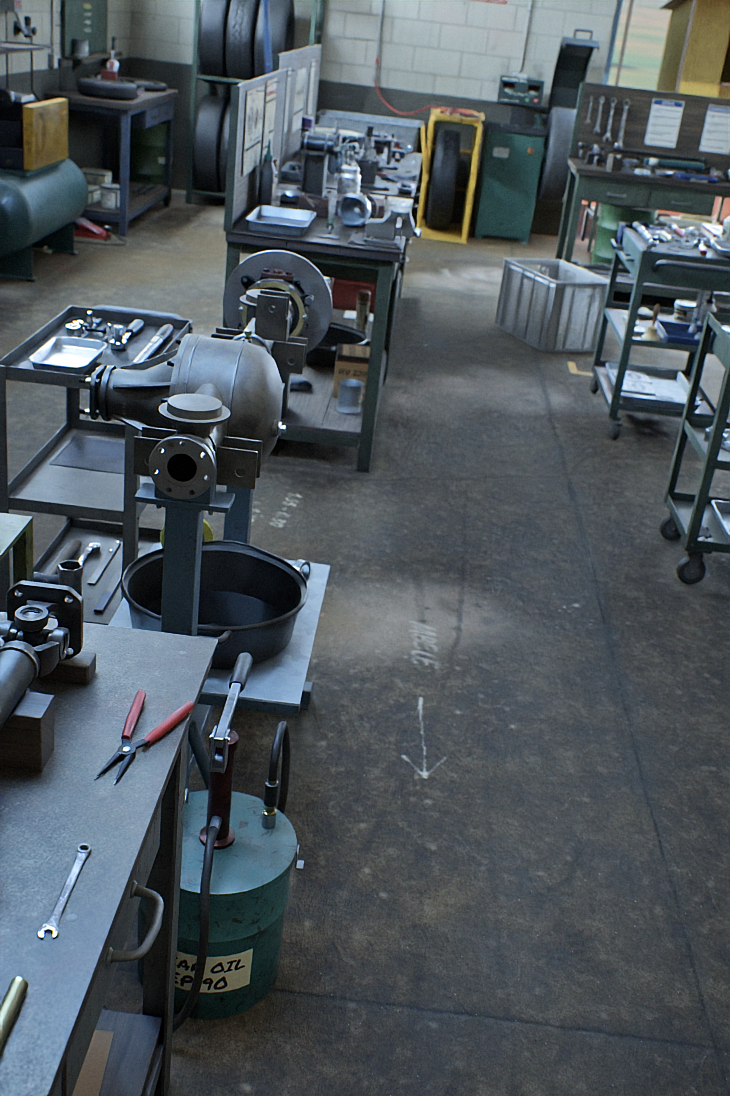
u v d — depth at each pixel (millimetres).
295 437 4657
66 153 7319
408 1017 2187
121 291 6937
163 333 3152
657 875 2635
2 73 7204
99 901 1179
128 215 8412
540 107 9809
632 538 4380
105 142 9515
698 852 2726
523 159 9644
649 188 7762
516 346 6770
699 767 3046
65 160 7527
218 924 2033
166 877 1816
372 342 4475
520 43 9848
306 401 4922
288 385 4651
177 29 9974
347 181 5103
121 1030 1892
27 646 1403
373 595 3730
